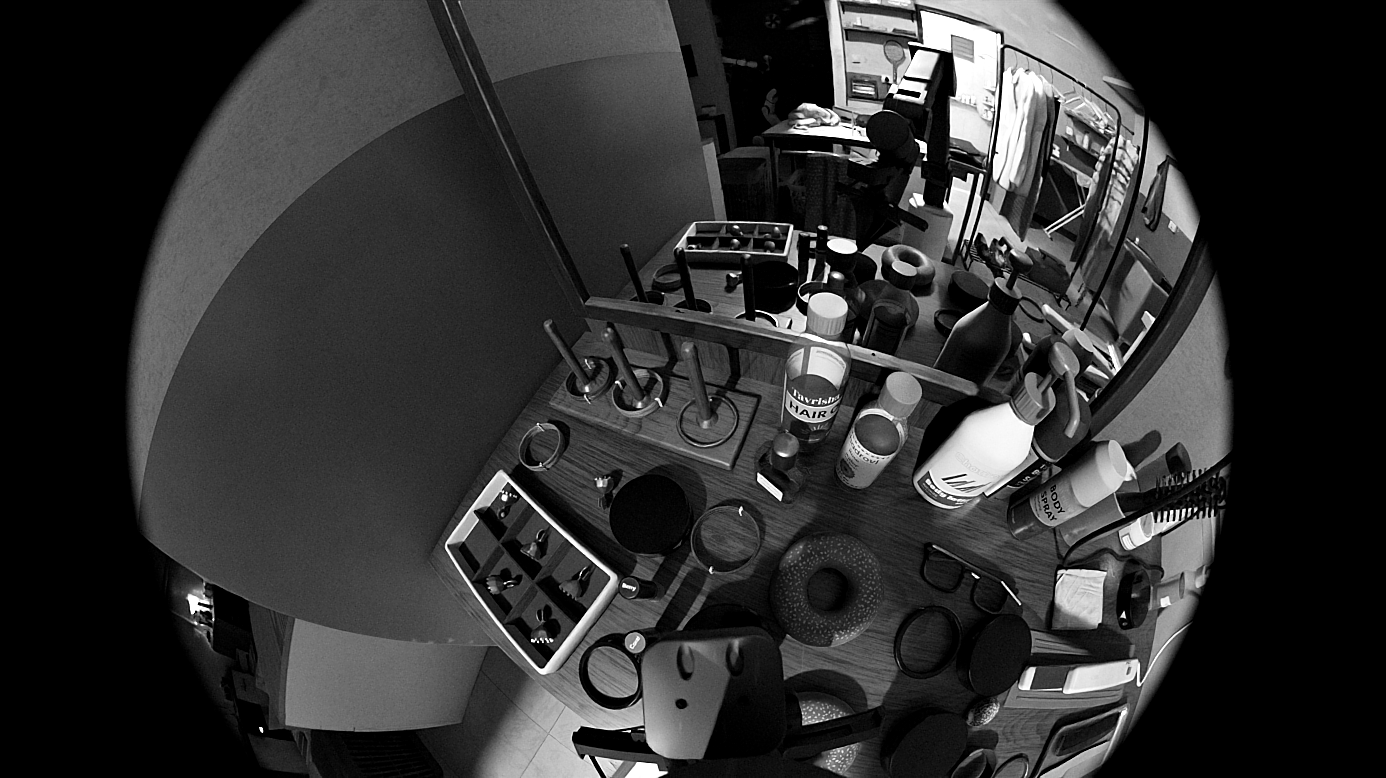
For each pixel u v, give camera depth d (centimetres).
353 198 16.1
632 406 39.2
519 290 39.3
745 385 39.3
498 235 33.4
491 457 41.5
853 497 28.8
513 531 32.5
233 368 9.2
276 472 14.8
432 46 12.6
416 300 27.0
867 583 21.4
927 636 19.1
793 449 23.0
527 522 34.0
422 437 31.9
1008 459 15.9
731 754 6.4
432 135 20.0
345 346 20.9
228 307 7.4
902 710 15.8
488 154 27.0
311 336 17.1
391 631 27.9
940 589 20.9
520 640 25.1
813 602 24.3
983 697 12.9
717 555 28.8
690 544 28.7
